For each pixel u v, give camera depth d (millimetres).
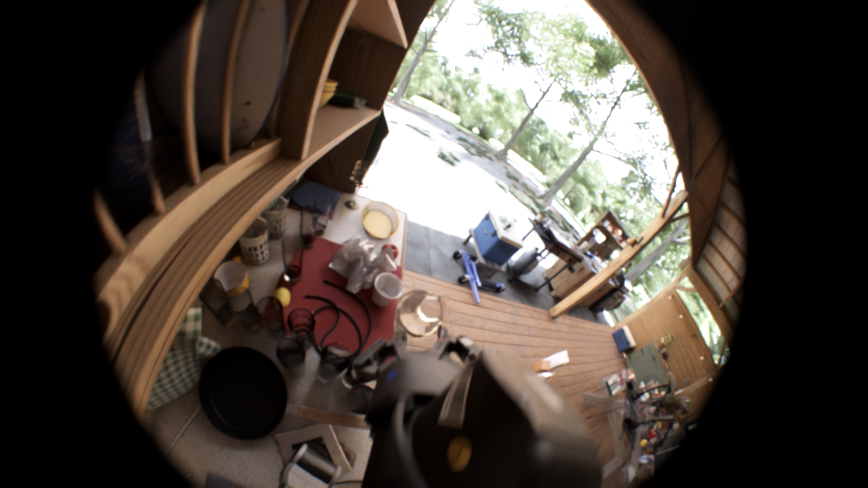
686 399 1137
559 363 1760
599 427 1493
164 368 148
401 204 2944
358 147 852
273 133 204
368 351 197
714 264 1445
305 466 186
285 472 157
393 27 336
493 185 6465
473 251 2941
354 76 633
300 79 173
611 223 2619
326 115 439
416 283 2041
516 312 2423
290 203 761
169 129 125
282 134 219
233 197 157
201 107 106
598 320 3576
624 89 4714
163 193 108
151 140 100
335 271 675
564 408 54
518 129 12548
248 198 166
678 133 736
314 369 437
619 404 1309
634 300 8555
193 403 211
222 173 136
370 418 96
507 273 2968
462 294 2222
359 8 247
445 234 2911
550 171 48032
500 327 2115
